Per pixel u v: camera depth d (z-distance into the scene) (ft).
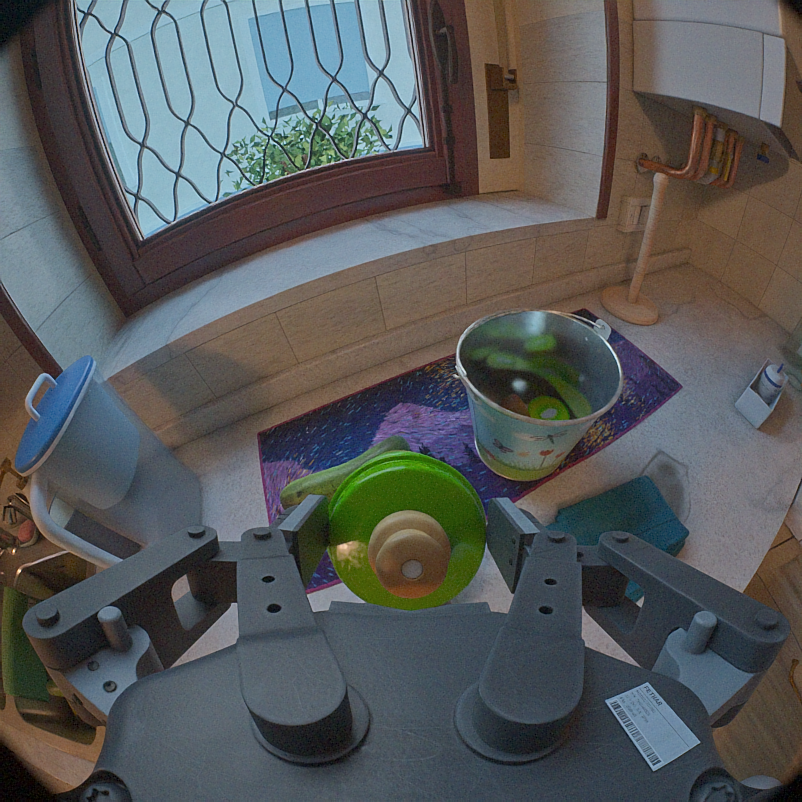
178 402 1.349
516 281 1.765
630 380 1.407
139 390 1.192
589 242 1.767
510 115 1.671
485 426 0.965
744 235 1.628
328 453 1.335
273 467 1.309
